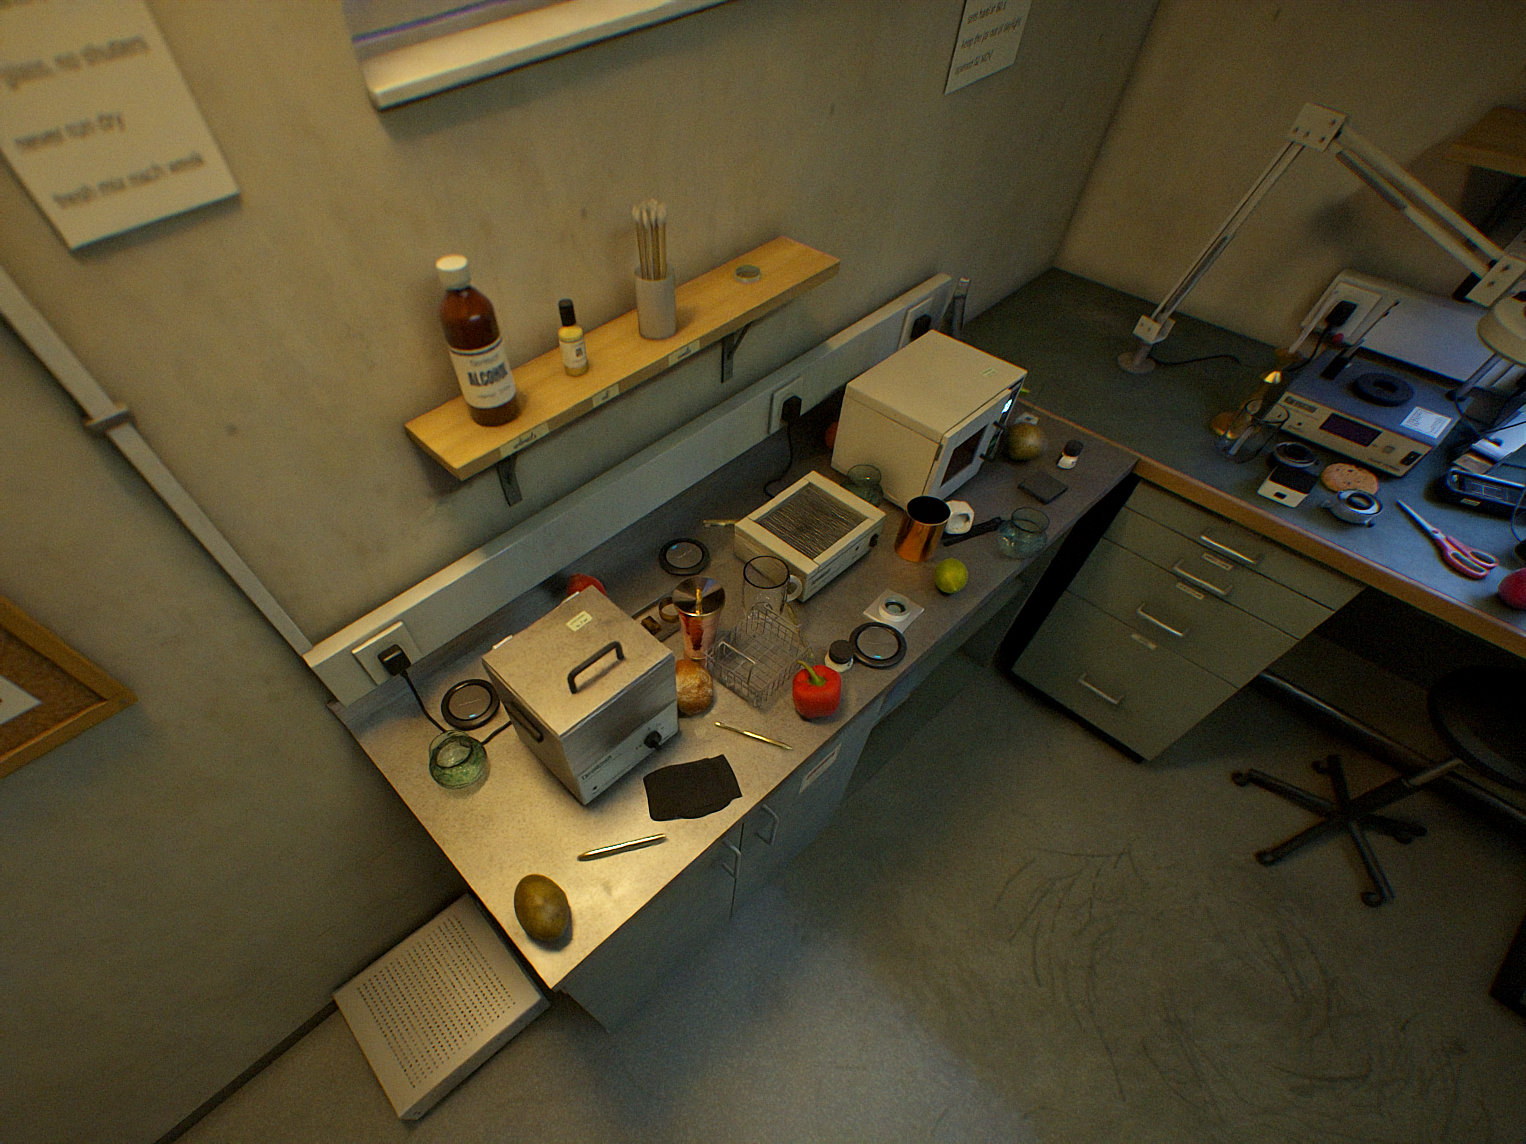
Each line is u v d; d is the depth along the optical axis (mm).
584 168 786
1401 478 1290
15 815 808
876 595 1196
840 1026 1612
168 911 1077
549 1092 1560
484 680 1112
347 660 948
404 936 1674
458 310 707
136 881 995
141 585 742
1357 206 1339
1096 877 1781
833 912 1757
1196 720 1653
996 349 1593
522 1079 1576
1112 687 1777
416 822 1396
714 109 851
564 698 839
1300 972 1638
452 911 1681
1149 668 1663
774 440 1392
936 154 1194
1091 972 1656
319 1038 1640
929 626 1154
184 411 668
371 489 858
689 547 1260
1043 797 1909
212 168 569
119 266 571
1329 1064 1532
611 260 886
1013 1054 1566
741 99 868
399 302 741
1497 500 1223
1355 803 1699
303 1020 1593
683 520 1318
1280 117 1343
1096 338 1602
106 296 577
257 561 815
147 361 624
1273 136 1365
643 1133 1510
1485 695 1387
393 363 777
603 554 1243
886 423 1203
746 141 912
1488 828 1813
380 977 1602
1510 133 1091
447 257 694
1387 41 1198
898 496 1285
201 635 825
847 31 912
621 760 970
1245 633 1442
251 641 877
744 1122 1514
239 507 761
